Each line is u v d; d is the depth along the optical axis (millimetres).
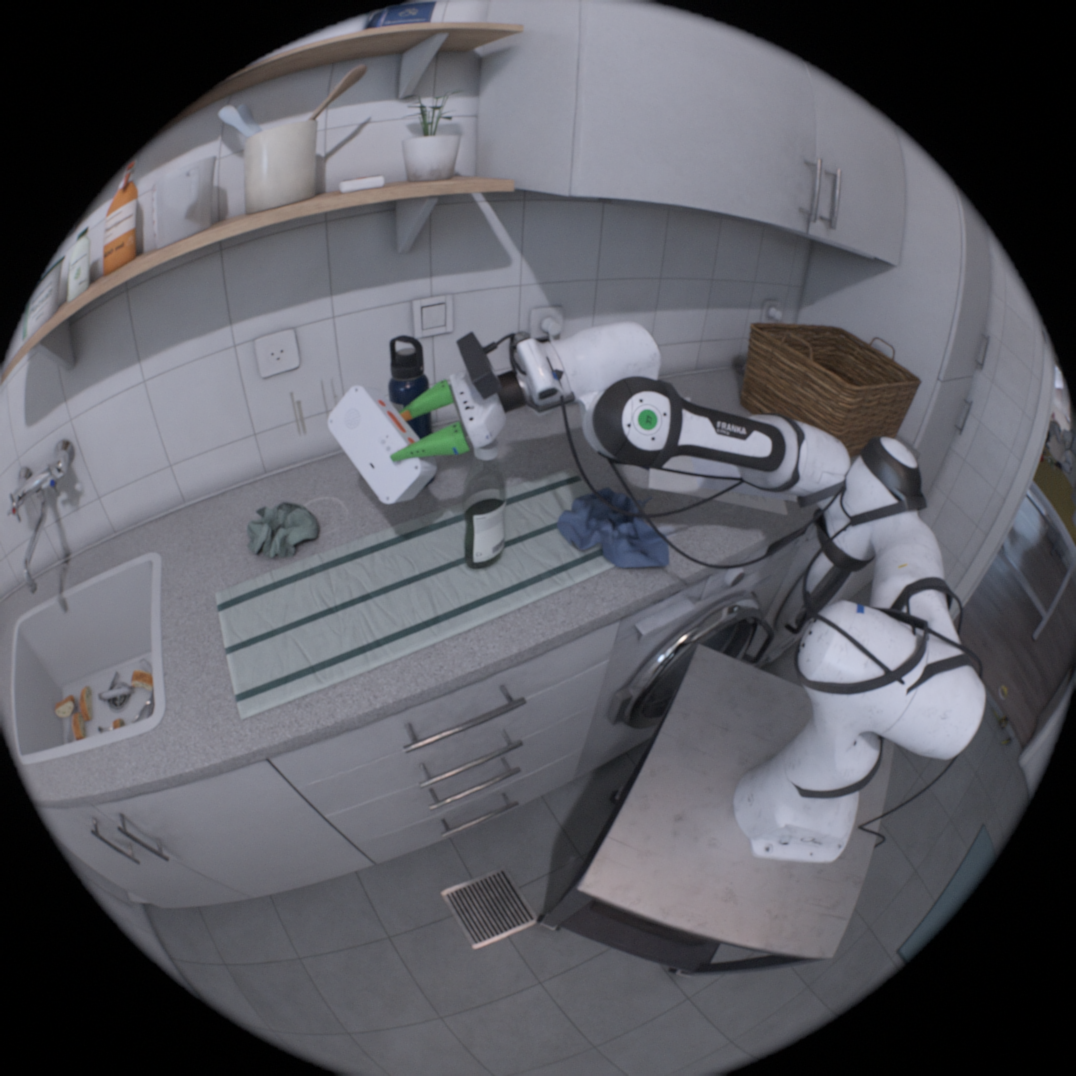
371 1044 733
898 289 1093
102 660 828
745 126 581
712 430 567
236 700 616
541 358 563
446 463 1032
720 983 929
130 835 513
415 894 1160
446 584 797
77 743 494
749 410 1283
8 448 522
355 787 796
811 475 646
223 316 738
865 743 460
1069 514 1505
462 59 576
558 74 477
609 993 945
